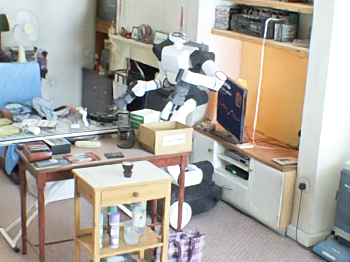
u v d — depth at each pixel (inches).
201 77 161.77
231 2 208.78
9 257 157.98
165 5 221.65
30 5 281.55
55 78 296.51
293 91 194.95
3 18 268.10
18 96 233.41
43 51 276.57
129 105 257.73
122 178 136.88
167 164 158.37
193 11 206.14
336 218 166.11
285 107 198.95
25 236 157.66
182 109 182.28
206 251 168.02
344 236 165.50
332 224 177.53
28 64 236.65
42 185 141.97
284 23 184.03
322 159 168.73
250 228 184.20
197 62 173.30
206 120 213.23
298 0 176.84
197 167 195.24
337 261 160.92
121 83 240.98
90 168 142.07
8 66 232.79
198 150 211.61
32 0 281.43
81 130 164.06
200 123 210.18
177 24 215.68
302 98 191.63
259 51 207.87
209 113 215.66
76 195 141.36
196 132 211.12
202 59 172.54
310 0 174.65
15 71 233.99
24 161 146.33
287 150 190.42
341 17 159.39
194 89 184.79
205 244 172.19
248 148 190.60
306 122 170.56
